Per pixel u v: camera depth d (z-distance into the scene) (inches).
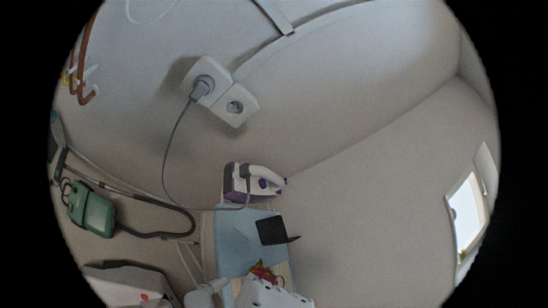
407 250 7.47
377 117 15.29
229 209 11.09
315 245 16.44
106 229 6.84
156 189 22.55
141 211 21.12
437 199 7.15
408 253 7.10
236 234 11.90
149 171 16.72
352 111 13.97
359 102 12.89
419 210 8.92
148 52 4.91
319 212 18.83
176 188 22.97
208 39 6.24
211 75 7.38
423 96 11.66
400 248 8.42
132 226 16.37
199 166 17.96
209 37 6.14
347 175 18.75
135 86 6.43
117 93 5.65
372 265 9.77
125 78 5.23
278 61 8.76
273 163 20.35
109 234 7.10
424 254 4.98
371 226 12.98
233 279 8.08
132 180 18.11
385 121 16.23
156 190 22.98
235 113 10.89
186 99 9.62
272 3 4.67
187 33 5.29
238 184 13.22
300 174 24.20
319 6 5.01
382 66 8.86
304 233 18.48
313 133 16.25
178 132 12.26
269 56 7.97
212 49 6.96
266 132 14.89
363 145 18.92
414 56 6.57
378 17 4.57
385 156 15.74
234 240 11.24
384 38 6.20
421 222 7.91
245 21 5.80
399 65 8.28
